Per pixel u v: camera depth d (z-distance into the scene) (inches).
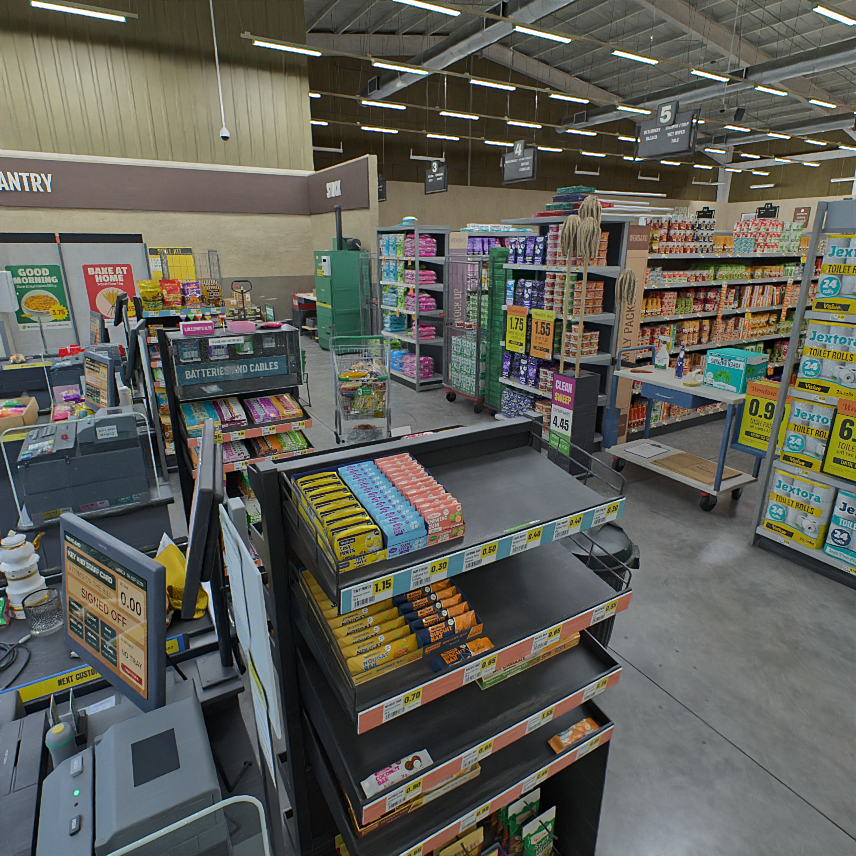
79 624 42.75
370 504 37.77
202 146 398.78
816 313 116.41
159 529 104.33
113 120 368.49
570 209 182.16
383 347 312.60
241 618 33.61
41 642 54.10
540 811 61.46
